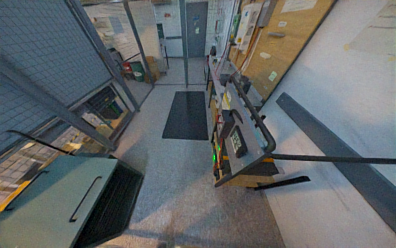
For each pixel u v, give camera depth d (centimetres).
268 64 96.9
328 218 54.3
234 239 88.7
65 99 101.6
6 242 51.5
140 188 120.8
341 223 49.2
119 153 155.5
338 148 50.6
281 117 88.5
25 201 64.6
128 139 173.9
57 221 57.2
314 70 63.8
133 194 109.0
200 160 142.0
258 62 112.9
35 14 80.1
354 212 45.2
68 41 102.4
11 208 61.3
